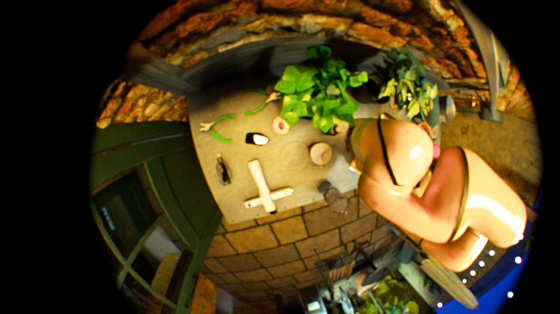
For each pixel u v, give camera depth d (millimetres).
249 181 401
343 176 499
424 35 147
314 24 185
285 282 1995
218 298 1780
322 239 1790
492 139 665
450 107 468
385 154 124
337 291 2537
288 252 1701
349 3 102
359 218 1875
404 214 119
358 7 113
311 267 1993
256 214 446
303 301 1950
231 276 1595
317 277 2196
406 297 2621
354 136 185
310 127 402
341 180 503
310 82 149
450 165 89
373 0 76
